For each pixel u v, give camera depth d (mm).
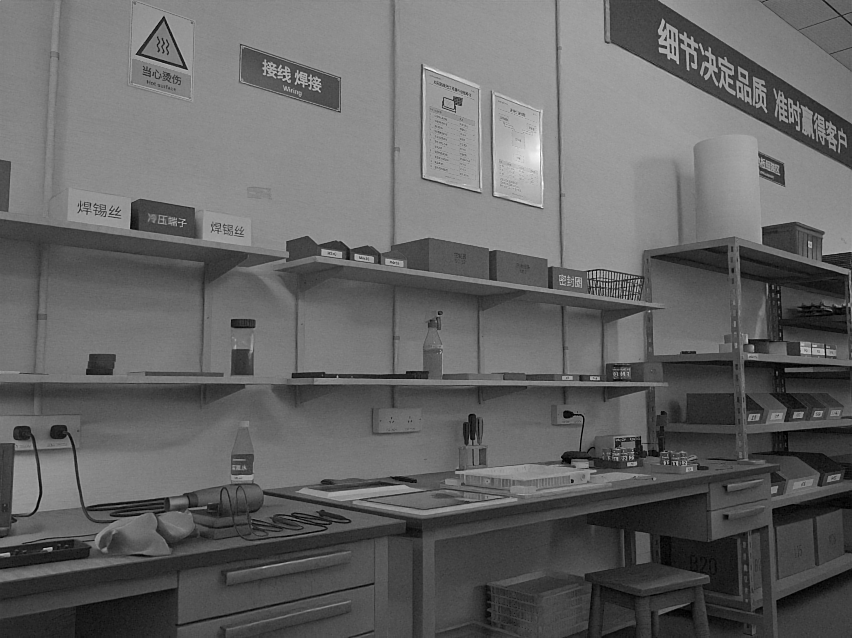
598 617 2658
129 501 2089
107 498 2081
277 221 2510
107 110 2161
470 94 3180
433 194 3000
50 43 2070
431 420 2903
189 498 1812
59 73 2080
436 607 2849
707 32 4649
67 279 2054
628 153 3974
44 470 1980
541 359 3371
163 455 2194
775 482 3918
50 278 2025
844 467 4732
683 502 2913
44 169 2036
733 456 4360
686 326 4240
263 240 2470
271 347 2460
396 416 2741
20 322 1968
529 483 2242
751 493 3053
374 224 2787
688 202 4360
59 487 2001
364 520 1809
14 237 1918
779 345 4119
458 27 3171
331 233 2654
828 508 4507
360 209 2748
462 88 3149
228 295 2371
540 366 3362
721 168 3992
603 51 3888
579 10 3772
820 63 5917
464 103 3151
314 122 2641
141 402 2163
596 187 3755
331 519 1825
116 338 2130
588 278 3330
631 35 4057
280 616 1568
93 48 2148
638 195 4008
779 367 4873
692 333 4278
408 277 2600
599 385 3197
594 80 3814
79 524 1763
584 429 3542
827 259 4884
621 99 3968
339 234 2677
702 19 4646
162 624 1503
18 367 1957
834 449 5525
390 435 2763
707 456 4287
